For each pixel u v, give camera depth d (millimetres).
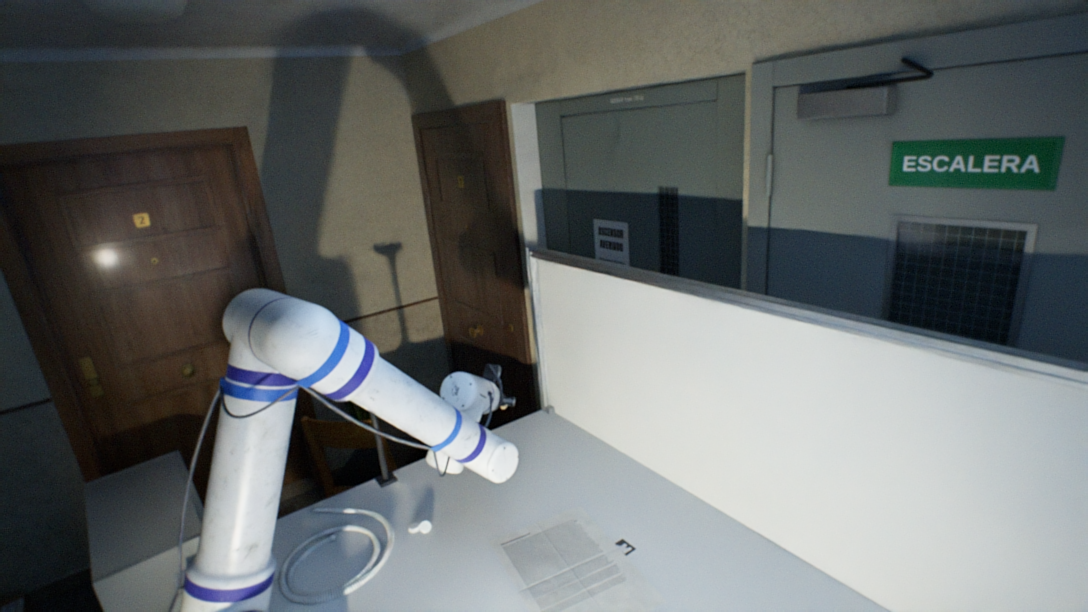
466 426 1269
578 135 2405
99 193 2749
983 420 1026
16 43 2274
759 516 1526
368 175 3323
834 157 1416
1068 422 925
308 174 3134
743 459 1523
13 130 2427
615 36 1932
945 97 1199
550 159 2594
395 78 3296
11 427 2626
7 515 2685
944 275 1294
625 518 1650
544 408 2288
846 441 1260
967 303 1271
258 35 2581
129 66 2602
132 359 2966
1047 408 944
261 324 989
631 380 1832
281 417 1090
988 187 1176
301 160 3099
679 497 1716
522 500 1772
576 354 2055
